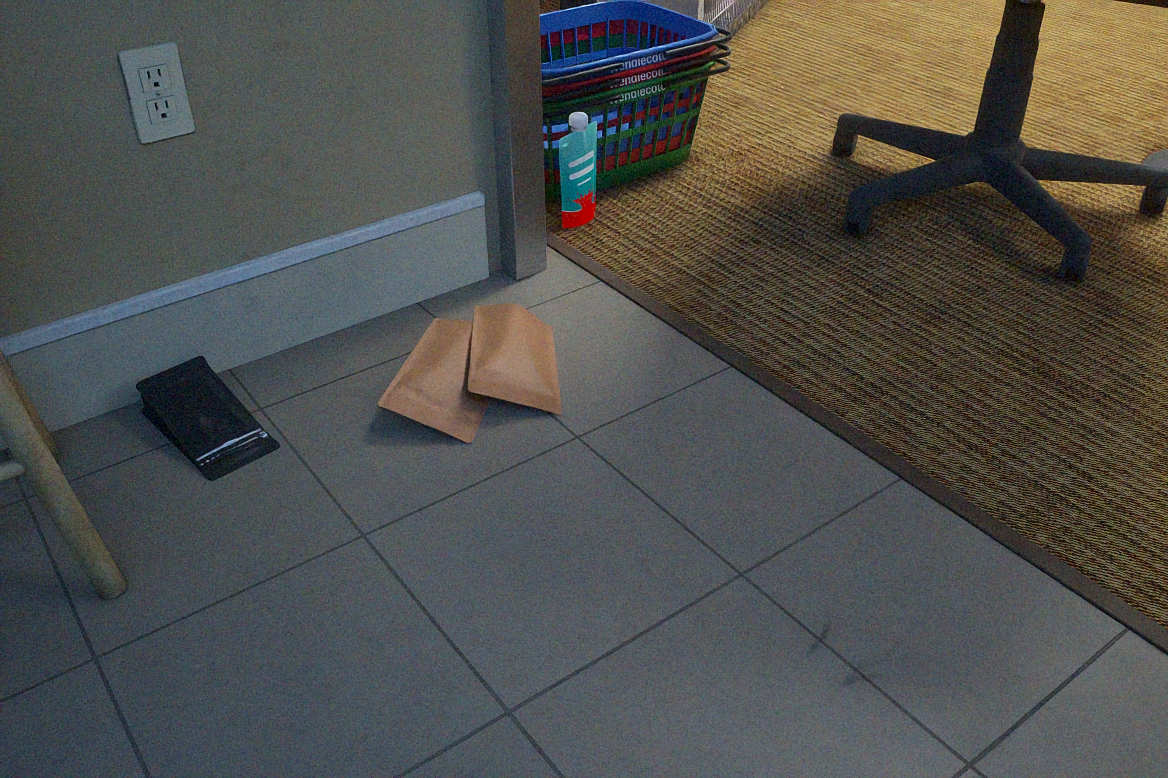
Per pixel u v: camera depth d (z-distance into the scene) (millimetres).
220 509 1221
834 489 1248
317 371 1456
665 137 1979
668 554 1159
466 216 1586
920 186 1773
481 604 1099
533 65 1485
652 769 935
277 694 1003
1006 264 1706
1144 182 1817
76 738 959
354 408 1384
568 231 1803
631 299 1609
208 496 1240
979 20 2860
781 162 2046
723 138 2147
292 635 1064
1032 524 1196
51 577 1130
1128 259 1721
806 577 1130
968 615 1083
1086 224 1827
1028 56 1710
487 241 1649
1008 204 1892
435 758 945
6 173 1172
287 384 1430
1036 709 984
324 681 1016
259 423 1358
